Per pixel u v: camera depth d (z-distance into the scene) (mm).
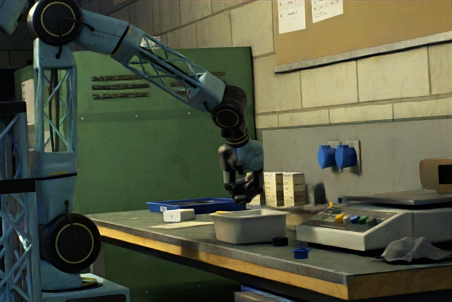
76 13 2504
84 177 3748
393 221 1995
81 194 3745
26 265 2443
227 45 4190
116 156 3787
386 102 3051
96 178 3762
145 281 3819
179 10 4708
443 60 2763
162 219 3215
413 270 1794
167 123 3849
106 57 3777
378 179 3078
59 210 2498
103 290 2468
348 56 3207
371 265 1862
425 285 1800
